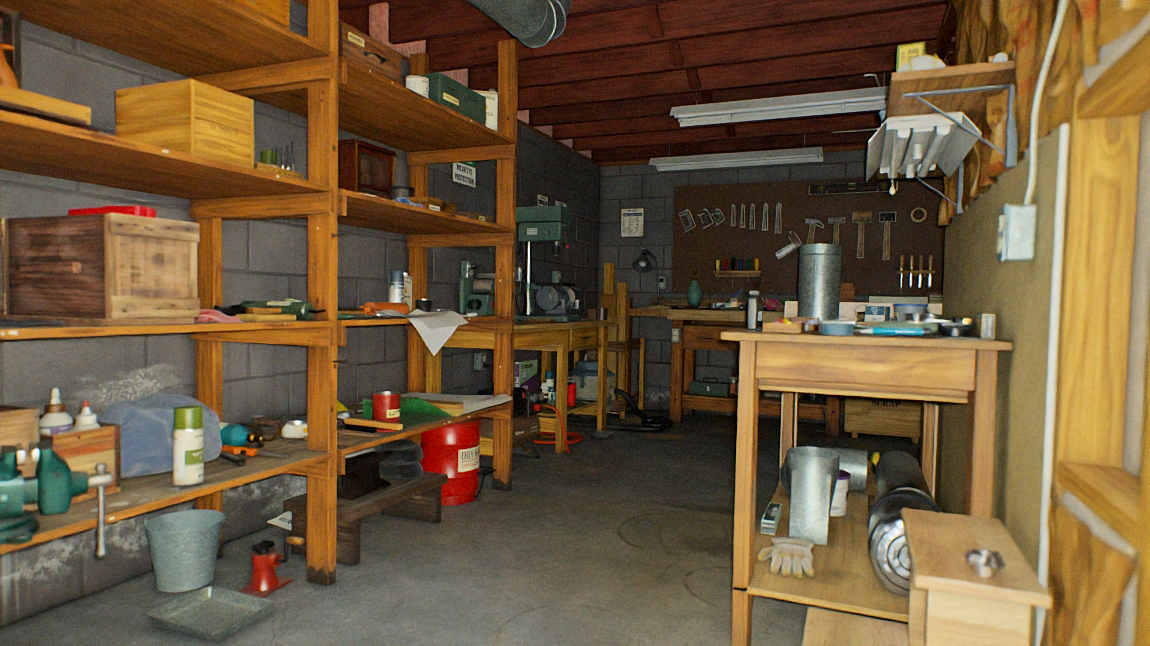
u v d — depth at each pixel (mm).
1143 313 1050
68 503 1429
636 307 5938
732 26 3071
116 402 1896
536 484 3437
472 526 2784
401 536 2653
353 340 3149
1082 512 1018
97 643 1811
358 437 2393
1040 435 1192
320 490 2187
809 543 1921
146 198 2219
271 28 1890
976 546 1229
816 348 1584
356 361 3172
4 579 1887
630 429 4886
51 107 1427
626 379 5778
